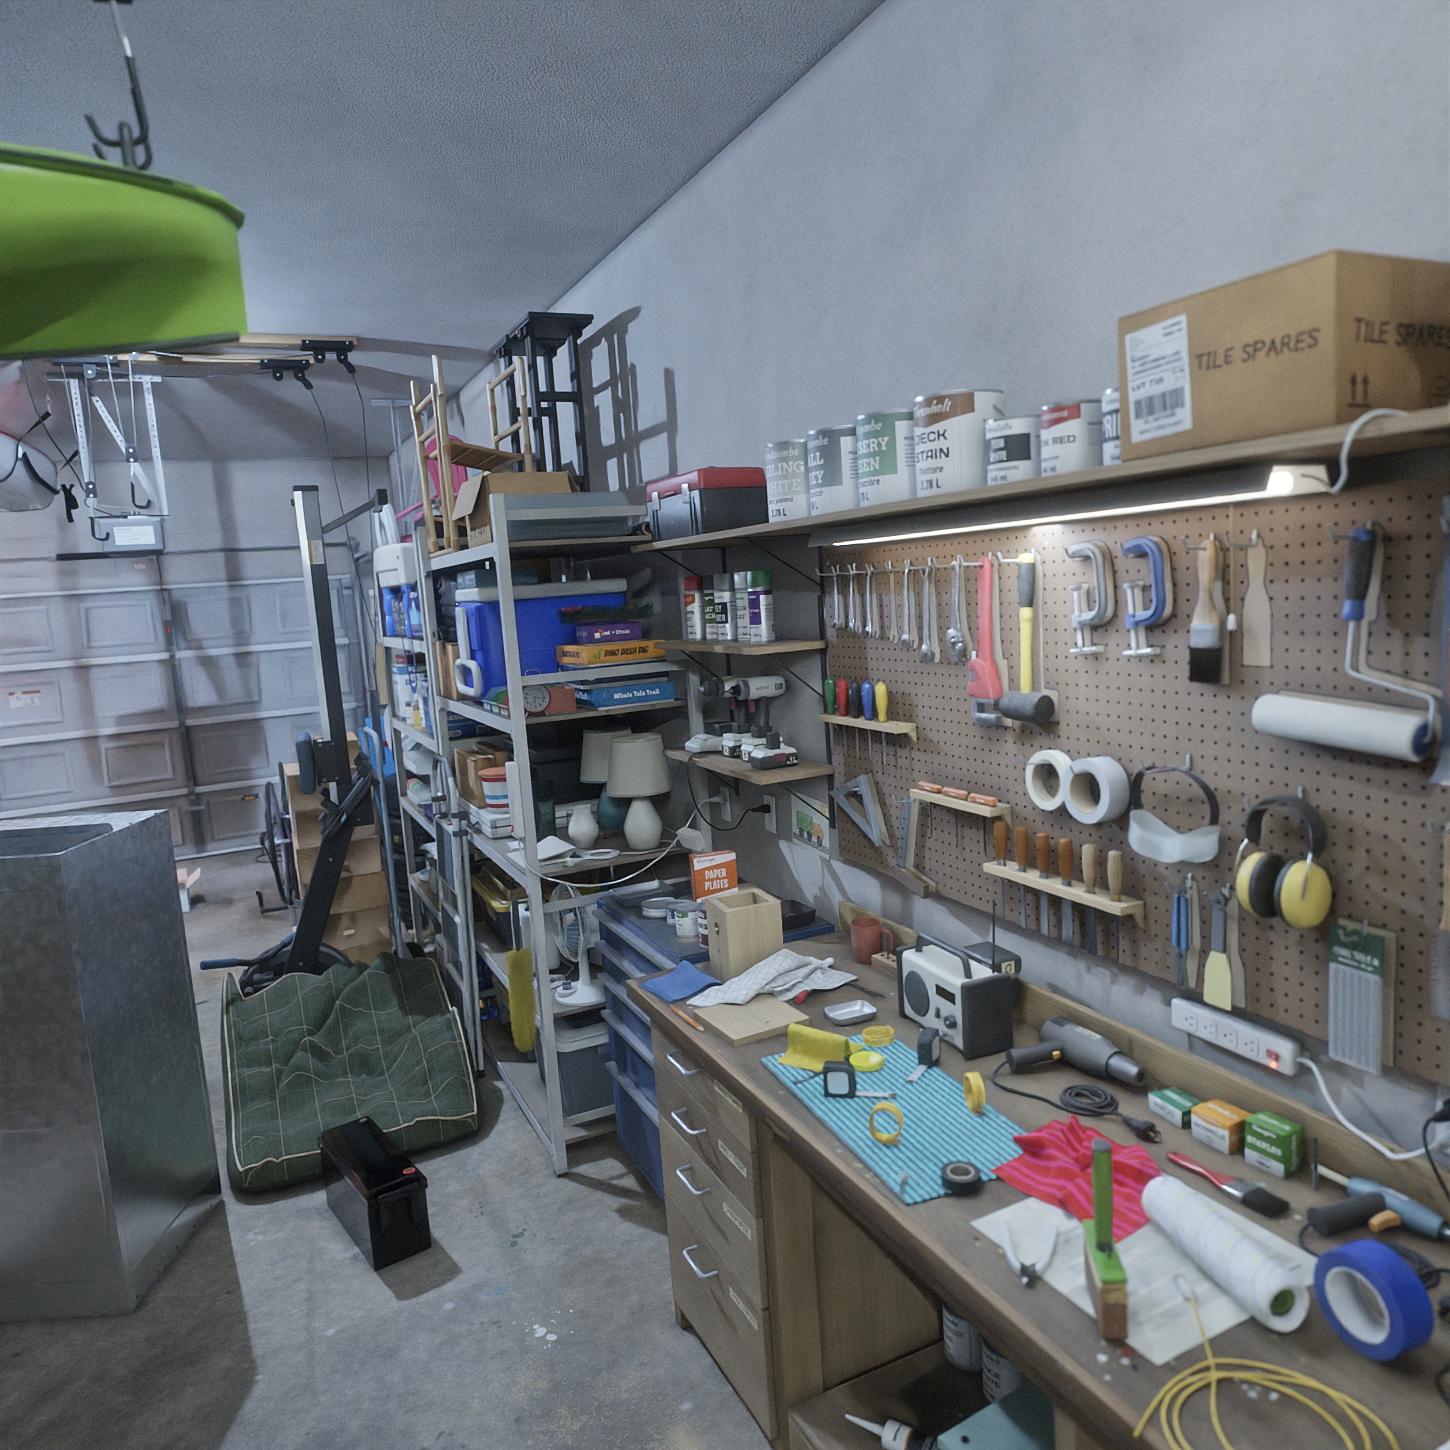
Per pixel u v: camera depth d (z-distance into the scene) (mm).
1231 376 1361
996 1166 1708
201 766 8503
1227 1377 1247
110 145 1336
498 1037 4440
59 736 8032
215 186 3075
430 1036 4019
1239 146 1612
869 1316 2299
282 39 2312
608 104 2731
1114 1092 1927
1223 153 1638
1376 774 1489
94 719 8161
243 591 8515
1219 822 1737
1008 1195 1636
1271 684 1621
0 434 5456
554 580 4710
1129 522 1831
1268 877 1600
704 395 3369
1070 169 1915
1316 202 1516
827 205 2624
